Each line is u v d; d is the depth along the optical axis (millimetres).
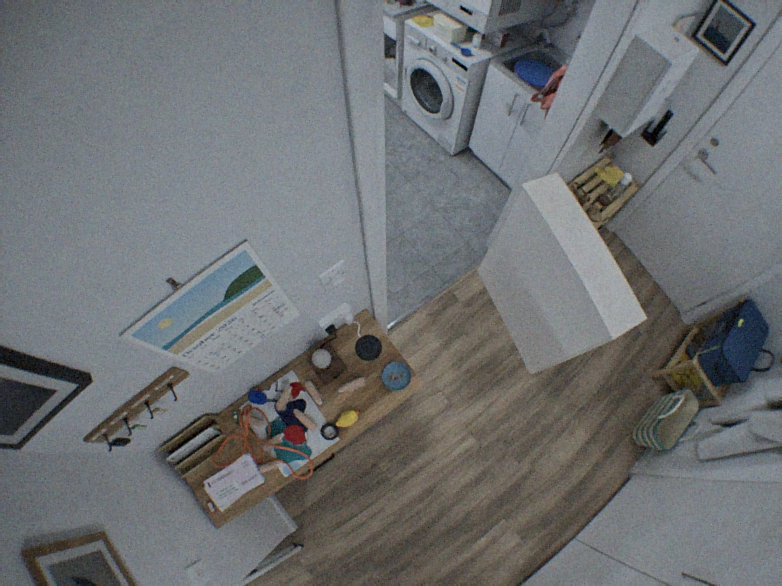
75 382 531
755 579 595
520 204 1549
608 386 2097
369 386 1318
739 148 1263
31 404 473
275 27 342
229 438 1194
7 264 303
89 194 342
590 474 1921
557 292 1536
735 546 785
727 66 1066
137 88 292
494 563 1761
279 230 681
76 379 528
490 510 1869
